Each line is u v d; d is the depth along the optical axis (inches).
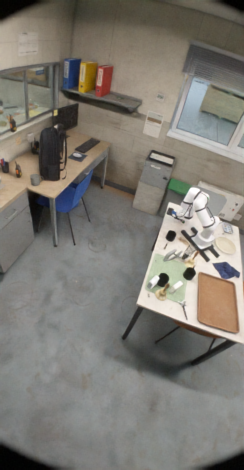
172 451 53.11
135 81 93.82
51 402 57.06
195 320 53.47
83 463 47.34
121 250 102.17
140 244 107.29
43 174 79.03
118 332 75.80
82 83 90.45
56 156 73.95
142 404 61.37
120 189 135.68
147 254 103.69
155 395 63.78
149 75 90.49
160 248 68.23
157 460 50.82
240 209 119.28
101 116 109.40
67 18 78.07
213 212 99.73
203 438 56.57
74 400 58.74
